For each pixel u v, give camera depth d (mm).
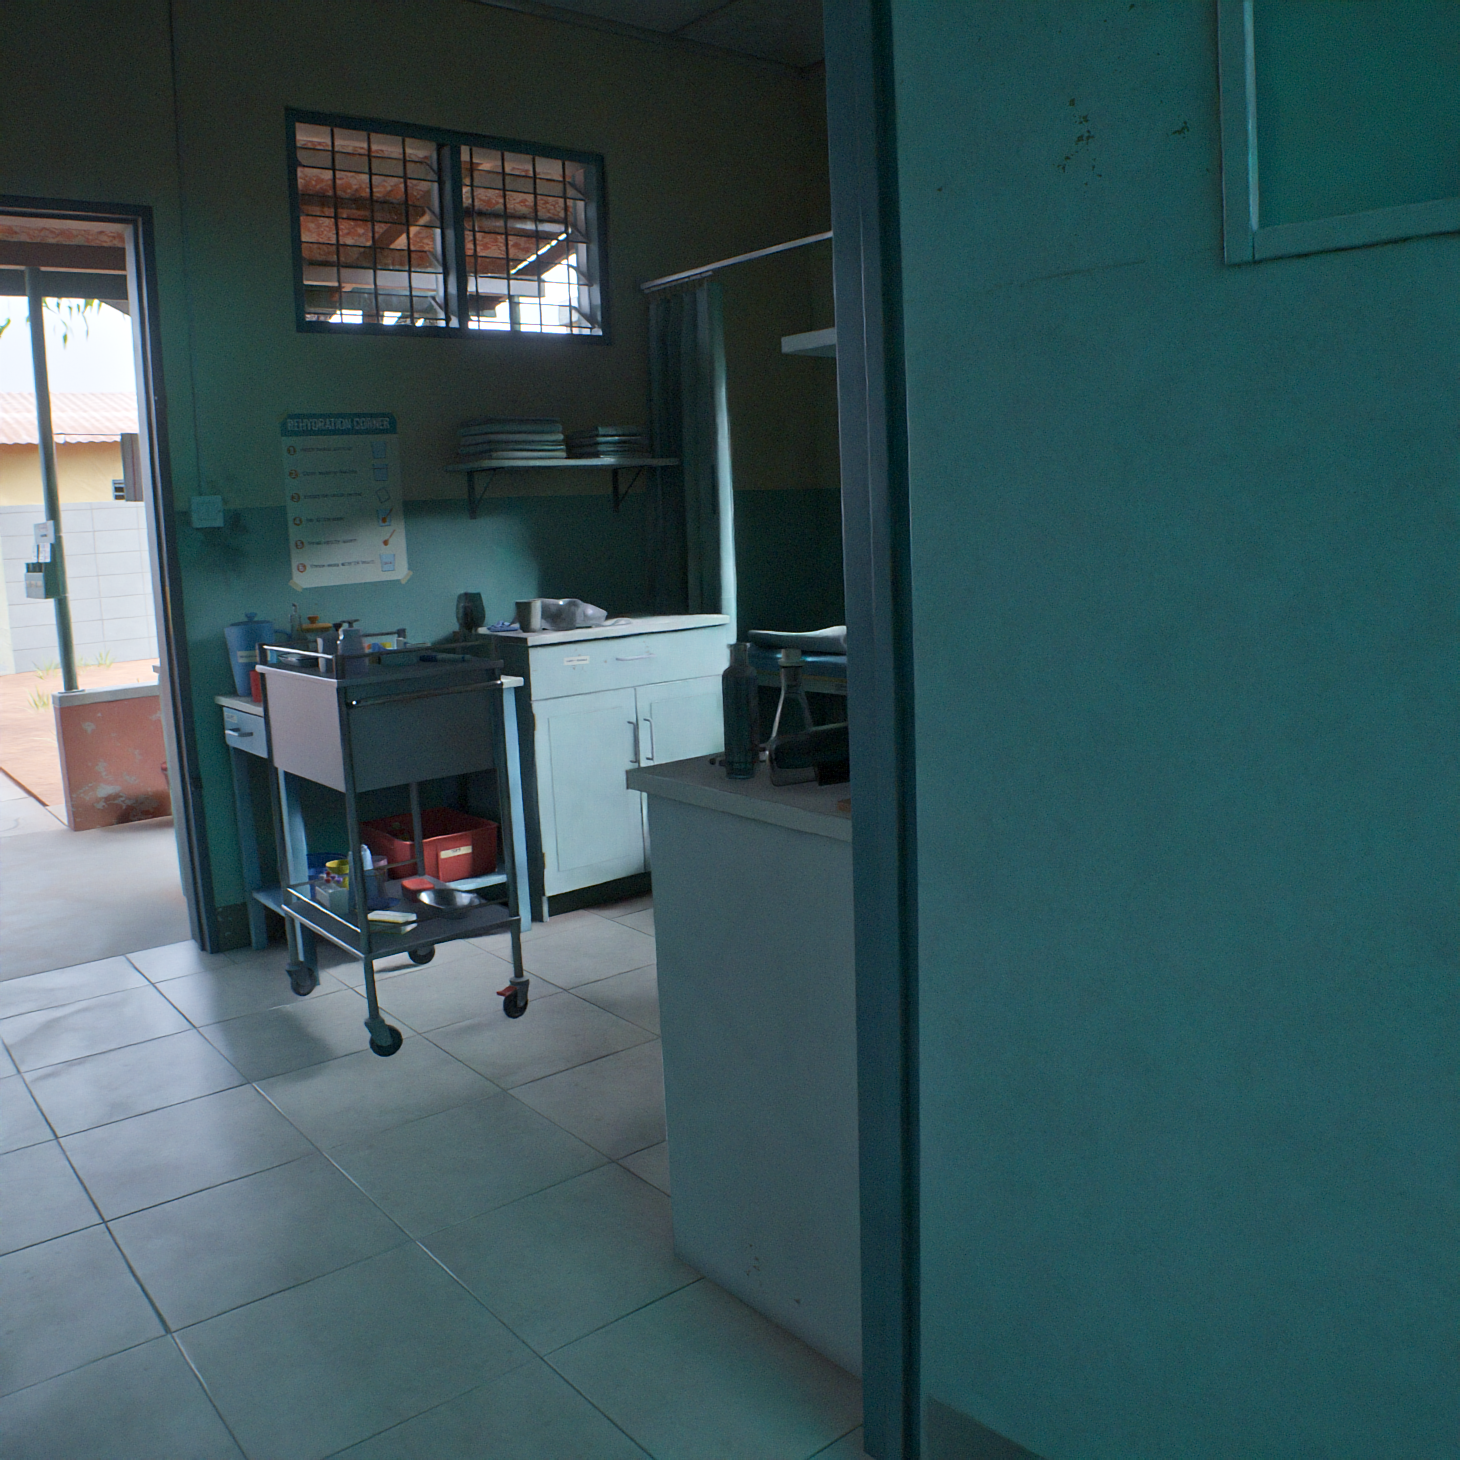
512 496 3983
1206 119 925
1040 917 1148
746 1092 1758
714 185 4367
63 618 4973
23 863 4557
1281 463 925
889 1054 1365
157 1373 1683
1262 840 978
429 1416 1598
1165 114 949
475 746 2873
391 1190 2191
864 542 1312
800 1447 1523
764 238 4534
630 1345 1742
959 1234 1272
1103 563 1052
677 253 4295
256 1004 3103
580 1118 2457
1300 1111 980
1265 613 952
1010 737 1147
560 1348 1743
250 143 3336
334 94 3471
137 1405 1615
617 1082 2616
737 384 4518
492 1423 1583
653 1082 2610
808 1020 1633
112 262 4943
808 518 4797
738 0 3866
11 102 2943
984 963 1204
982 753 1173
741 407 4540
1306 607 927
